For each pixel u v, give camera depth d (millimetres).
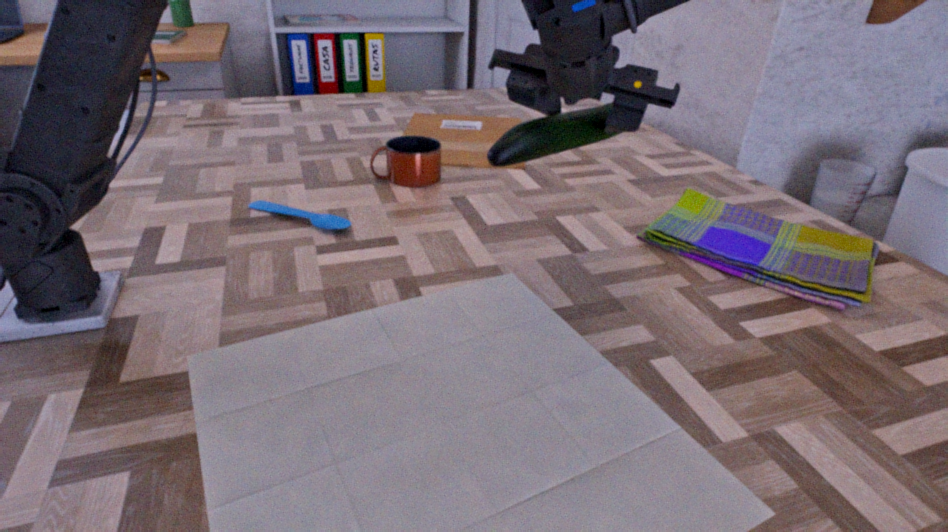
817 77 1037
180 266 589
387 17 2504
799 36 980
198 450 383
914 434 422
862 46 1035
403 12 2515
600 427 415
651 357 489
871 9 996
